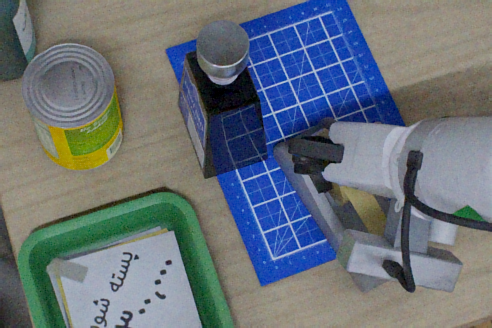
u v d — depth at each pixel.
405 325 1.004
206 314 1.000
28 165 1.051
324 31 1.097
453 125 0.788
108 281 1.004
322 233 1.028
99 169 1.050
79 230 1.003
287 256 1.021
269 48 1.090
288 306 1.009
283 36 1.095
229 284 1.015
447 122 0.804
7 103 1.071
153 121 1.067
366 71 1.083
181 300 0.999
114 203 1.039
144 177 1.048
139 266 1.009
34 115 0.957
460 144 0.757
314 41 1.093
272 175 1.047
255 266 1.017
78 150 1.003
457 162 0.753
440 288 0.878
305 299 1.011
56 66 0.974
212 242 1.028
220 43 0.893
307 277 1.018
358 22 1.105
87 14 1.104
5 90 1.076
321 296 1.012
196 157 1.055
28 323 1.832
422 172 0.796
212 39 0.894
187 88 0.988
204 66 0.897
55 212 1.035
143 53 1.091
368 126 0.867
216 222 1.034
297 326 1.003
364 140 0.862
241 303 1.009
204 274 0.988
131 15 1.104
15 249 1.025
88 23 1.101
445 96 1.079
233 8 1.108
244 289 1.013
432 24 1.105
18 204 1.038
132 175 1.048
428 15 1.108
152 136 1.062
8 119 1.066
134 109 1.071
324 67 1.084
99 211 1.005
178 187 1.045
